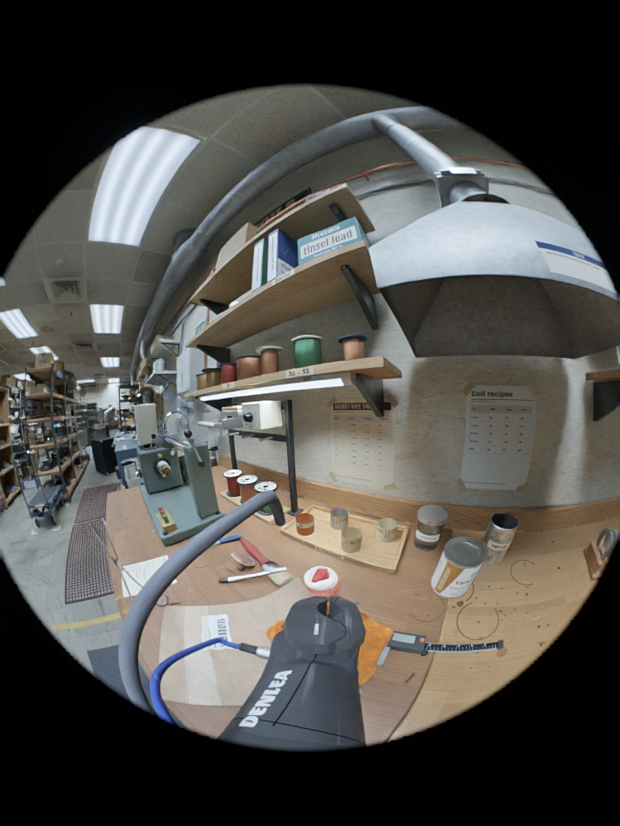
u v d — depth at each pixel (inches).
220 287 28.78
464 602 6.51
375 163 12.57
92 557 27.42
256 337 32.82
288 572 13.33
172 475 26.14
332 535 18.13
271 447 32.90
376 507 21.15
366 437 22.45
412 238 4.35
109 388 233.30
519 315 8.79
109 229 18.25
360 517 20.32
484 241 2.78
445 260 3.93
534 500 9.98
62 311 35.76
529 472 10.81
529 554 6.69
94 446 97.27
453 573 7.77
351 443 23.72
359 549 15.39
